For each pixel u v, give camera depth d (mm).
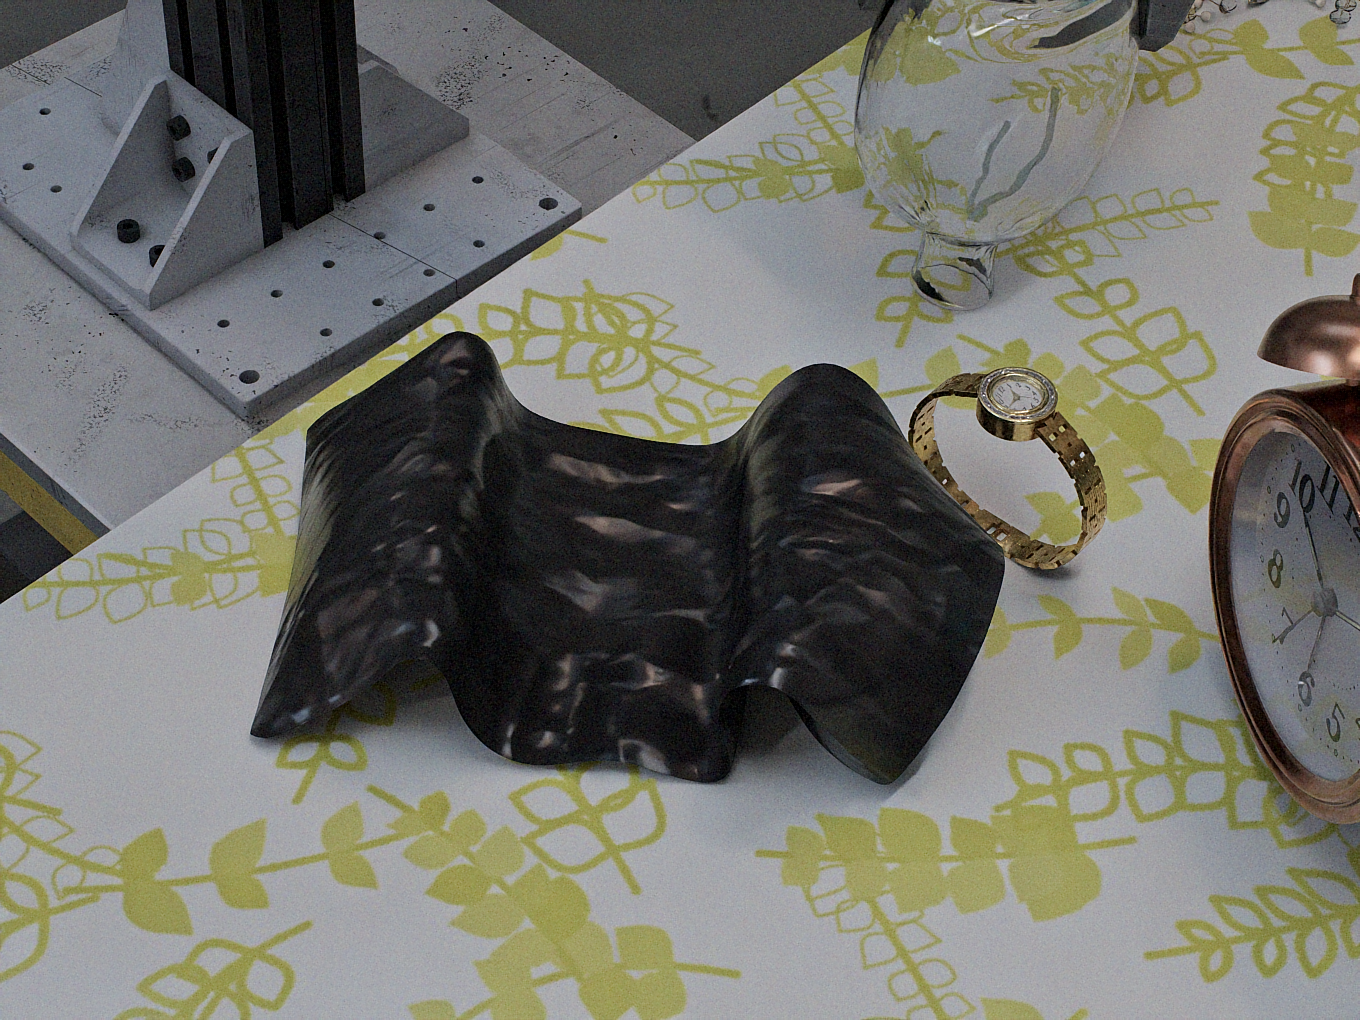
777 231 981
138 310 1322
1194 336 951
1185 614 866
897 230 983
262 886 788
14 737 821
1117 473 906
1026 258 975
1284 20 1071
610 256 970
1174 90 1041
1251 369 940
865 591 803
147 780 812
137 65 1357
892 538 816
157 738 822
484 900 786
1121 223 989
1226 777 823
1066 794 817
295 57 1299
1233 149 1018
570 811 808
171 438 1280
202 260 1328
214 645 847
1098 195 999
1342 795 768
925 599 808
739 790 815
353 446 861
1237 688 828
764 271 967
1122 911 790
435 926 780
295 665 819
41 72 1457
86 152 1399
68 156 1396
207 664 842
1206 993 772
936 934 783
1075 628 860
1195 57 1054
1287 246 983
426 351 880
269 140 1316
